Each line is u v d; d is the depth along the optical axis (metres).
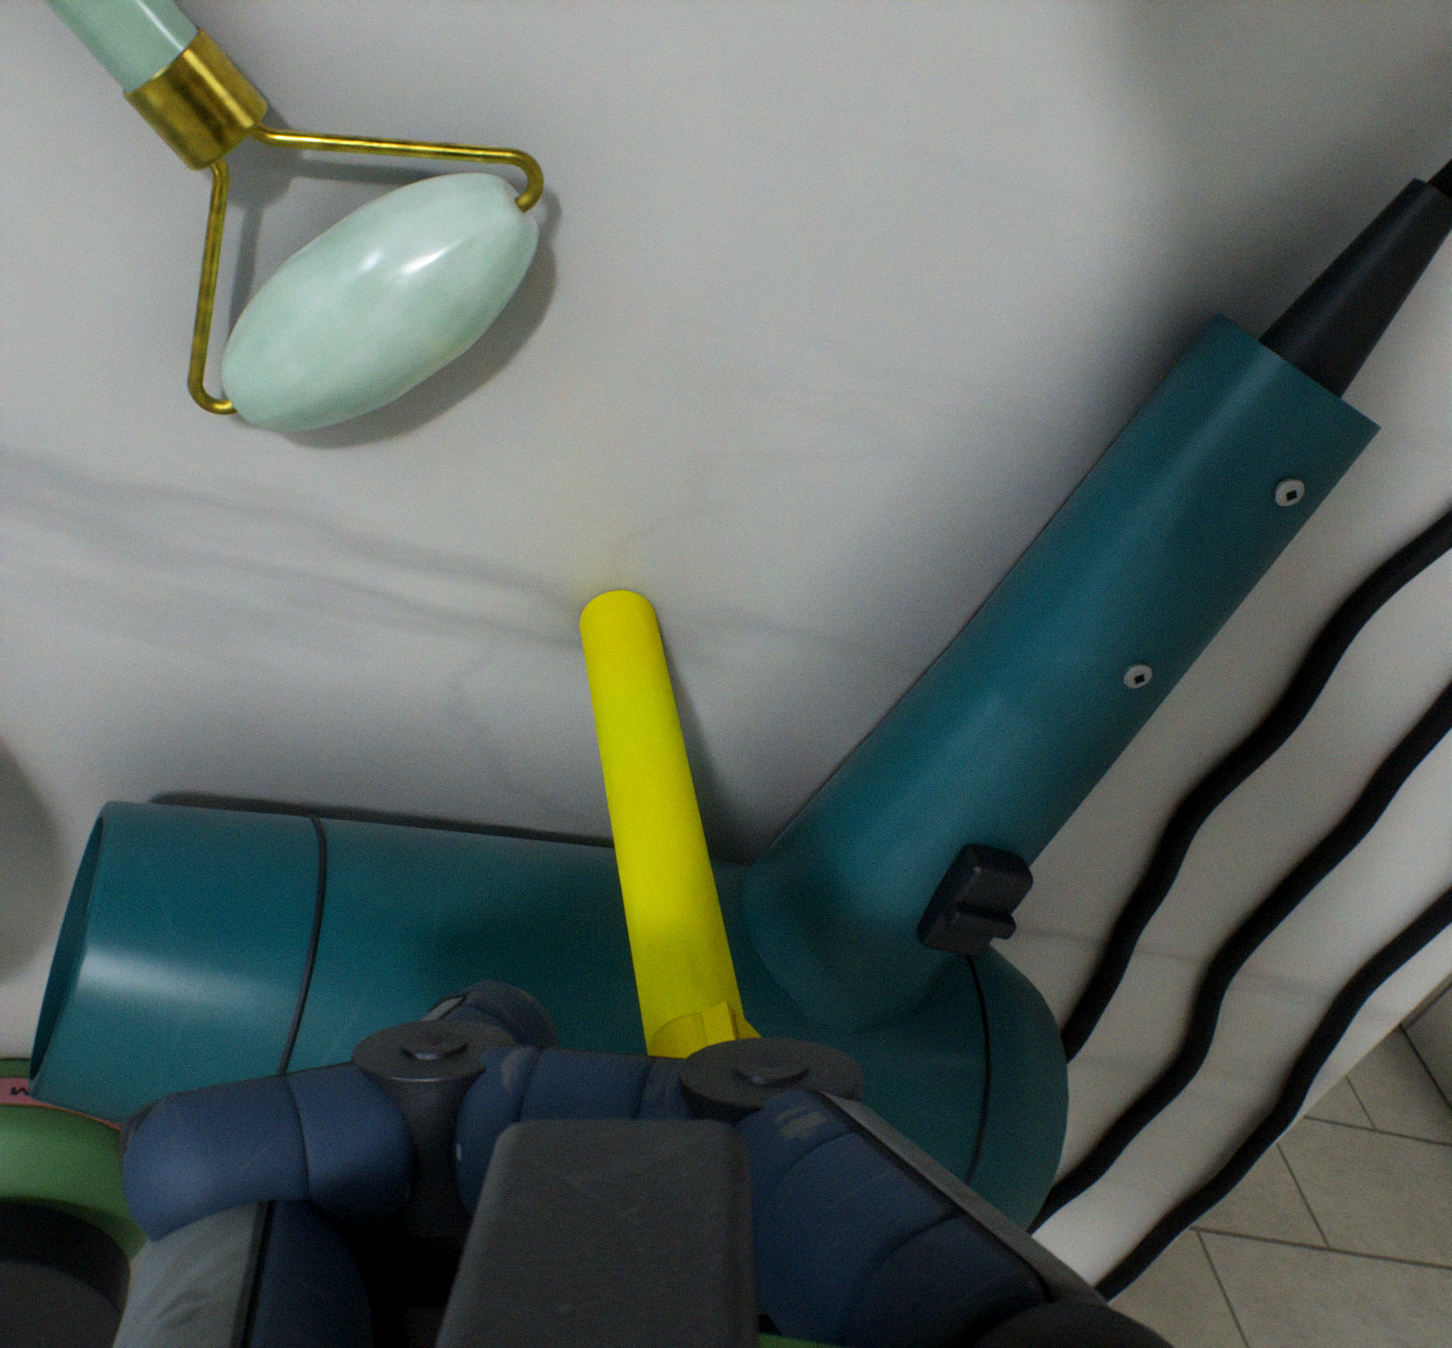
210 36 0.244
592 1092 0.155
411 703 0.329
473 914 0.299
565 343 0.284
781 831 0.368
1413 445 0.327
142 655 0.311
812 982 0.313
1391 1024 0.451
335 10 0.245
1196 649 0.299
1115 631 0.292
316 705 0.325
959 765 0.303
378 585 0.310
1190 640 0.296
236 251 0.265
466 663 0.324
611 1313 0.073
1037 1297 0.116
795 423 0.302
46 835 0.335
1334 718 0.372
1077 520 0.297
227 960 0.280
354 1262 0.149
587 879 0.317
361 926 0.290
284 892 0.289
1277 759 0.378
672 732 0.289
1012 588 0.306
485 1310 0.073
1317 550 0.340
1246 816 0.388
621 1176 0.086
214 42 0.234
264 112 0.238
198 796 0.335
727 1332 0.071
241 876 0.288
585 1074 0.157
